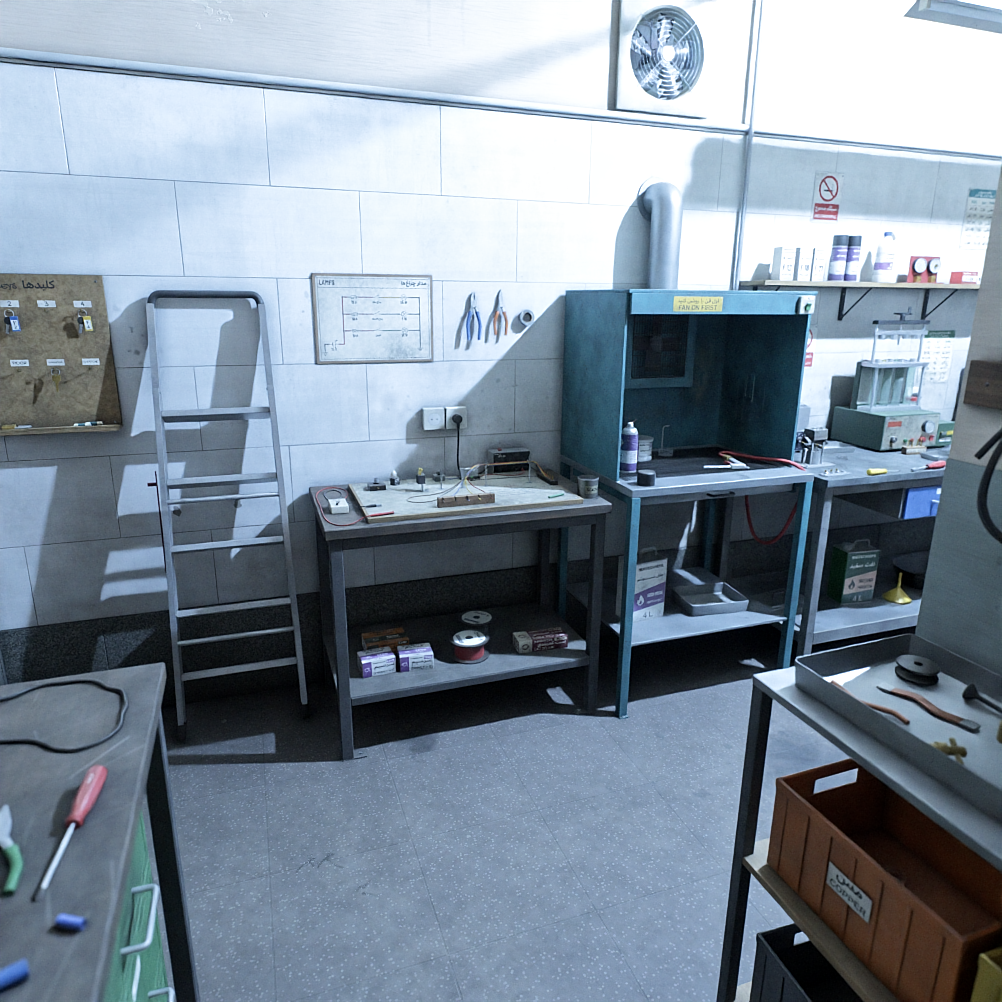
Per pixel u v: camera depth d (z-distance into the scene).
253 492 2.662
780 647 2.938
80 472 2.452
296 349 2.584
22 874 0.865
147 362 2.434
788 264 3.036
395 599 2.956
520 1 2.546
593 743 2.556
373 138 2.490
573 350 2.827
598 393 2.655
